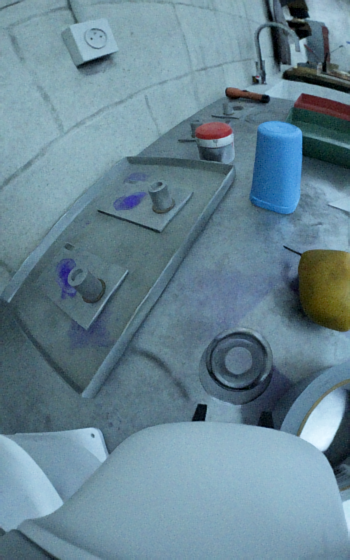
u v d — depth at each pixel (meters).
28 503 0.054
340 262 0.128
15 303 0.264
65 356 0.202
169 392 0.167
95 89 0.283
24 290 0.273
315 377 0.111
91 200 0.349
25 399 0.184
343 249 0.195
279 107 0.455
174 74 0.403
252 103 0.497
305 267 0.158
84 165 0.348
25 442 0.100
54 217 0.341
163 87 0.401
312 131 0.344
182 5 0.263
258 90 0.658
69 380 0.177
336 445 0.102
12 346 0.228
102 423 0.160
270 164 0.200
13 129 0.211
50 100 0.233
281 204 0.231
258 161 0.210
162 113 0.442
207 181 0.301
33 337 0.221
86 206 0.343
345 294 0.119
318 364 0.146
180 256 0.227
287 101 0.486
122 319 0.212
